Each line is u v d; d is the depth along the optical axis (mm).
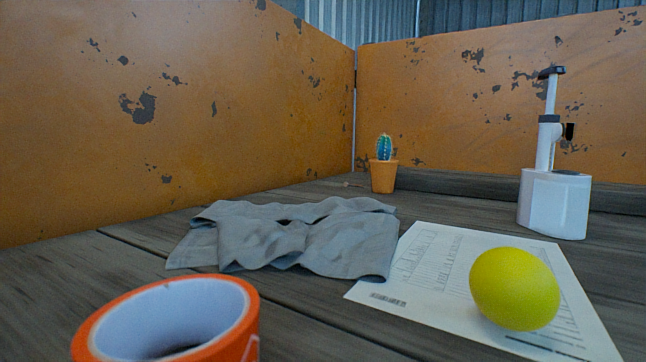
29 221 397
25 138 388
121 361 134
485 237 458
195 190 611
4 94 369
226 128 667
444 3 4442
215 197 655
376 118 1178
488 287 226
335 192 785
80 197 443
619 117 818
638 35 786
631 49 795
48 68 402
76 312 249
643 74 787
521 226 520
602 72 828
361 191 807
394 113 1139
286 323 241
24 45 380
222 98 652
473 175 849
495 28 948
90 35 439
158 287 199
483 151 996
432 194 791
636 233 496
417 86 1087
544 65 892
